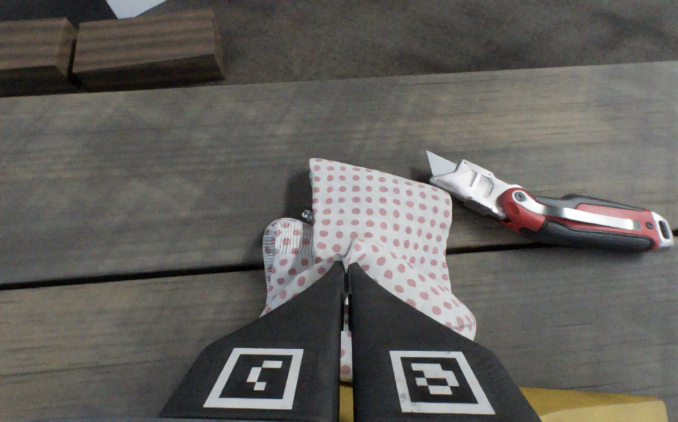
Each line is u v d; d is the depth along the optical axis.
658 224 0.205
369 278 0.129
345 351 0.149
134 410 0.175
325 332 0.087
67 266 0.204
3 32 0.923
